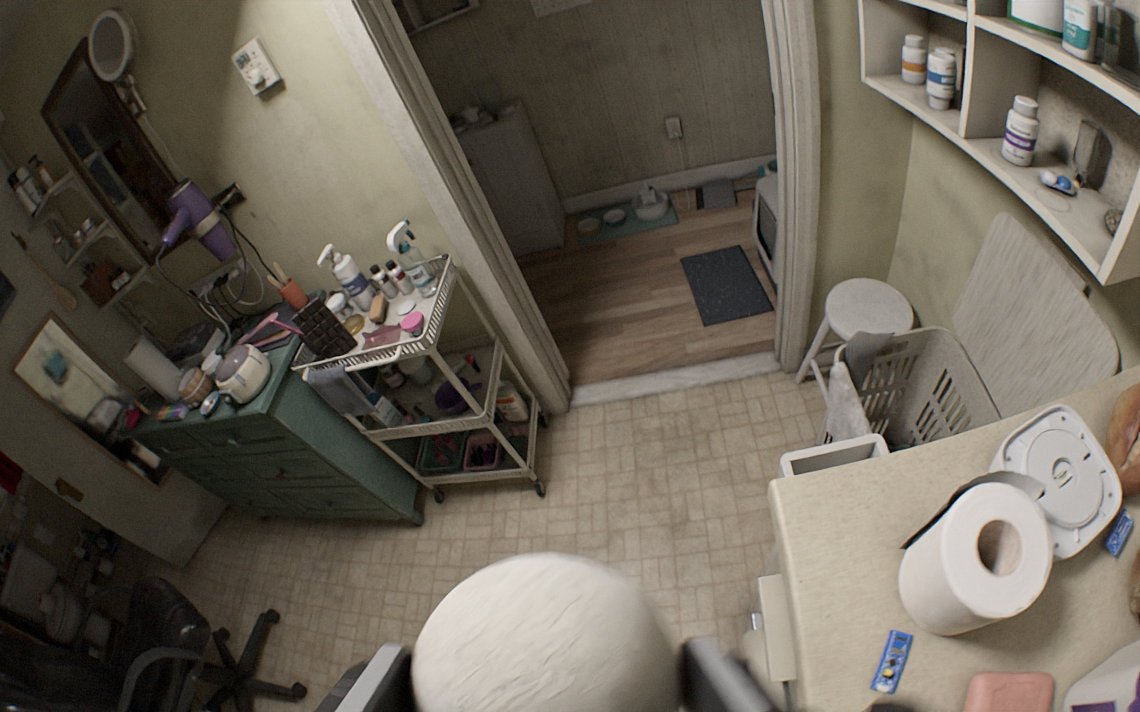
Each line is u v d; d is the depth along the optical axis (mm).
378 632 1276
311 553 1572
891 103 765
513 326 1341
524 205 2222
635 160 2360
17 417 934
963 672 208
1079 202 317
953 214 740
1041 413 277
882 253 1082
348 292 1113
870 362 864
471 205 1102
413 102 876
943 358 811
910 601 260
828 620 293
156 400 1217
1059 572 208
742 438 1382
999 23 293
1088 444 236
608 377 1732
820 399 1369
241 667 1159
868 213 993
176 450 1244
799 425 1338
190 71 716
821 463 535
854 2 617
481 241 1144
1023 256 513
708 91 2027
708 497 1291
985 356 656
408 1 1625
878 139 837
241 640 1345
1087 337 375
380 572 1438
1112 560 175
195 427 1079
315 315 965
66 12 466
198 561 1701
